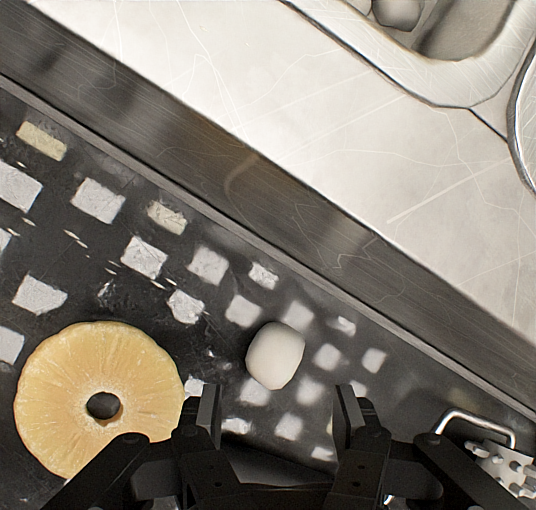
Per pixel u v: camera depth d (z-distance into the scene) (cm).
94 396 28.6
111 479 17.2
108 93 19.5
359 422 21.1
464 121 18.9
